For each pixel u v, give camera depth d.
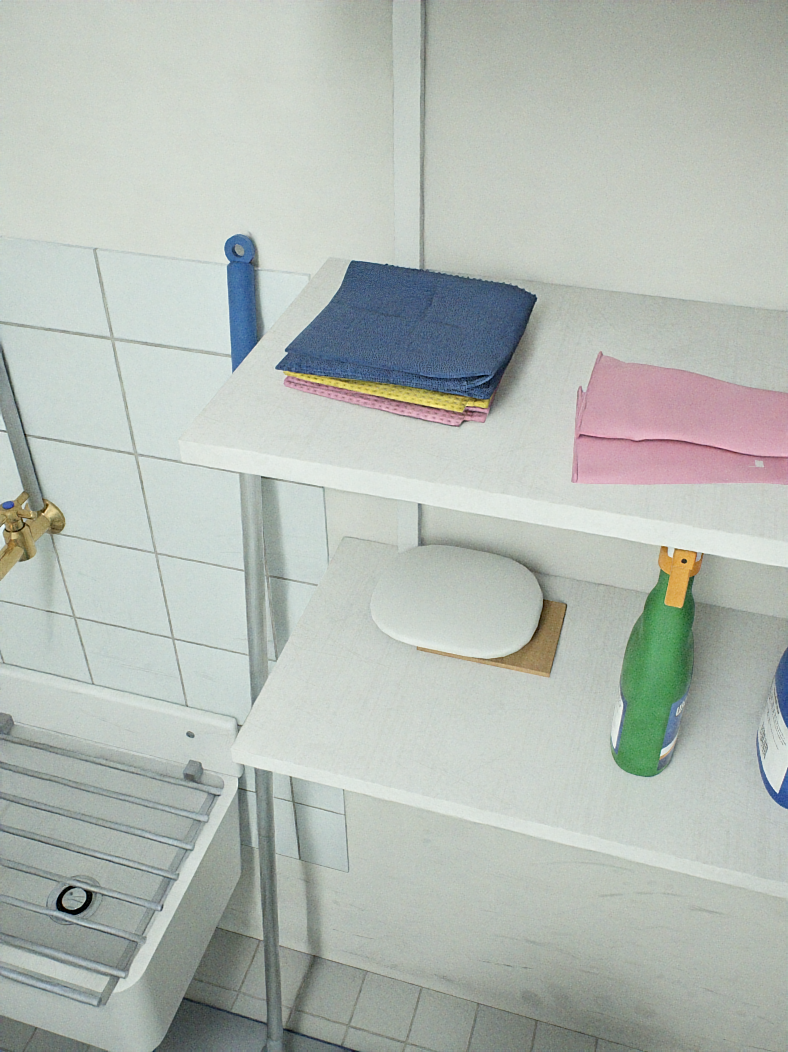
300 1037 1.683
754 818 0.875
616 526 0.663
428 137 0.872
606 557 1.088
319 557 1.204
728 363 0.803
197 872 1.394
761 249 0.847
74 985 1.267
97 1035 1.371
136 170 0.974
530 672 1.007
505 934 1.591
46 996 1.327
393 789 0.906
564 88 0.817
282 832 1.589
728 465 0.693
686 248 0.865
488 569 1.072
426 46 0.828
